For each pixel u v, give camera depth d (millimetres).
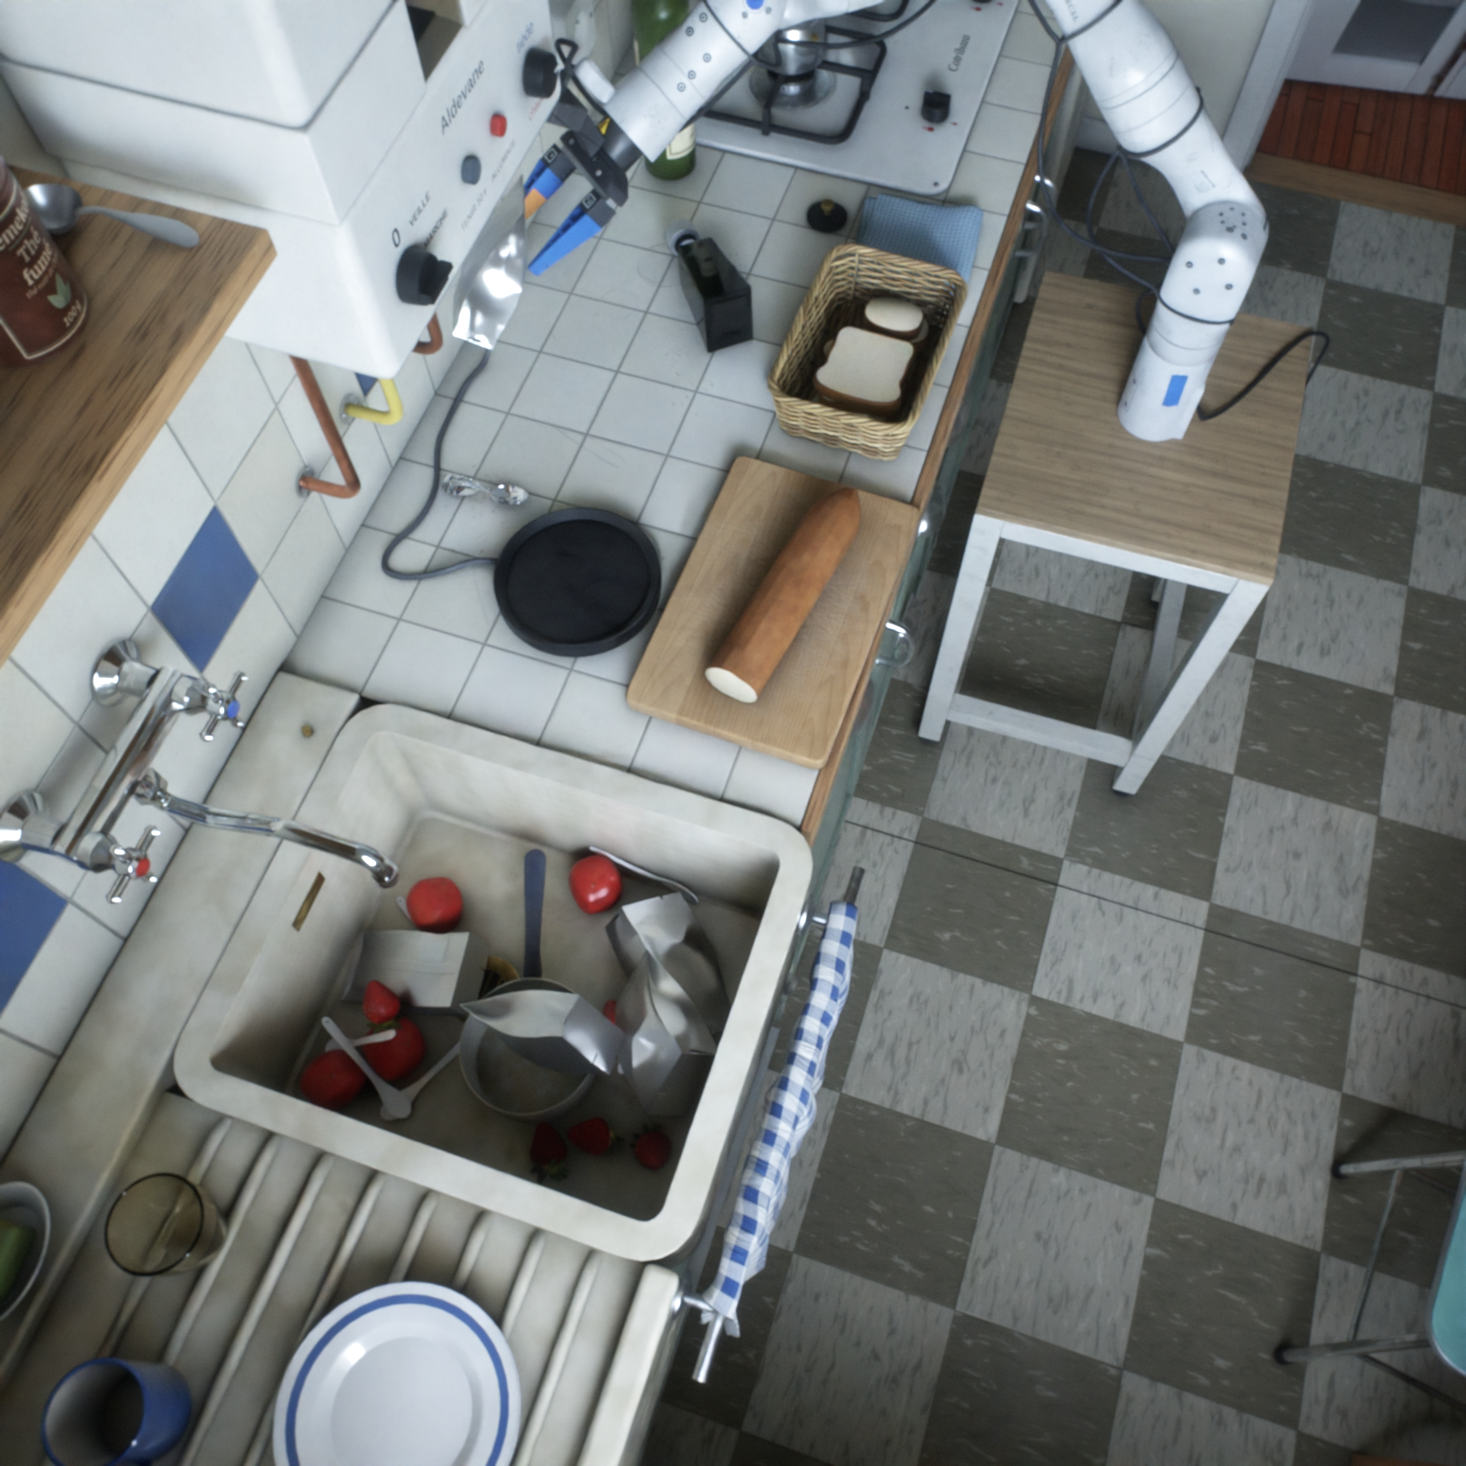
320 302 924
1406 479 2567
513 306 1346
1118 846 2230
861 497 1446
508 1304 1107
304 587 1373
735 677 1296
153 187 875
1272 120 3020
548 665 1378
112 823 1045
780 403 1456
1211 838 2235
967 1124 2027
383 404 1423
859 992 2120
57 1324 1106
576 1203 1129
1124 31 1339
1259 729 2327
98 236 798
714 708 1331
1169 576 1706
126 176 875
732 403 1532
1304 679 2371
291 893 1259
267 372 1196
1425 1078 2055
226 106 787
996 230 1654
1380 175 2940
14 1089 1139
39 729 1035
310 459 1311
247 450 1203
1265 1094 2045
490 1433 1048
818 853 1866
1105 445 1742
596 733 1342
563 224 1316
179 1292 1118
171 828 1260
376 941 1406
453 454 1501
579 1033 1232
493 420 1523
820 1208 1974
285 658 1377
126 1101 1168
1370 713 2340
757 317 1591
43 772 1055
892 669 2219
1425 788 2275
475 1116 1350
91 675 1076
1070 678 2374
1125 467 1726
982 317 1588
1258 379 1782
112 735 1129
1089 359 1808
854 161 1697
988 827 2246
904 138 1715
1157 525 1685
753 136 1718
